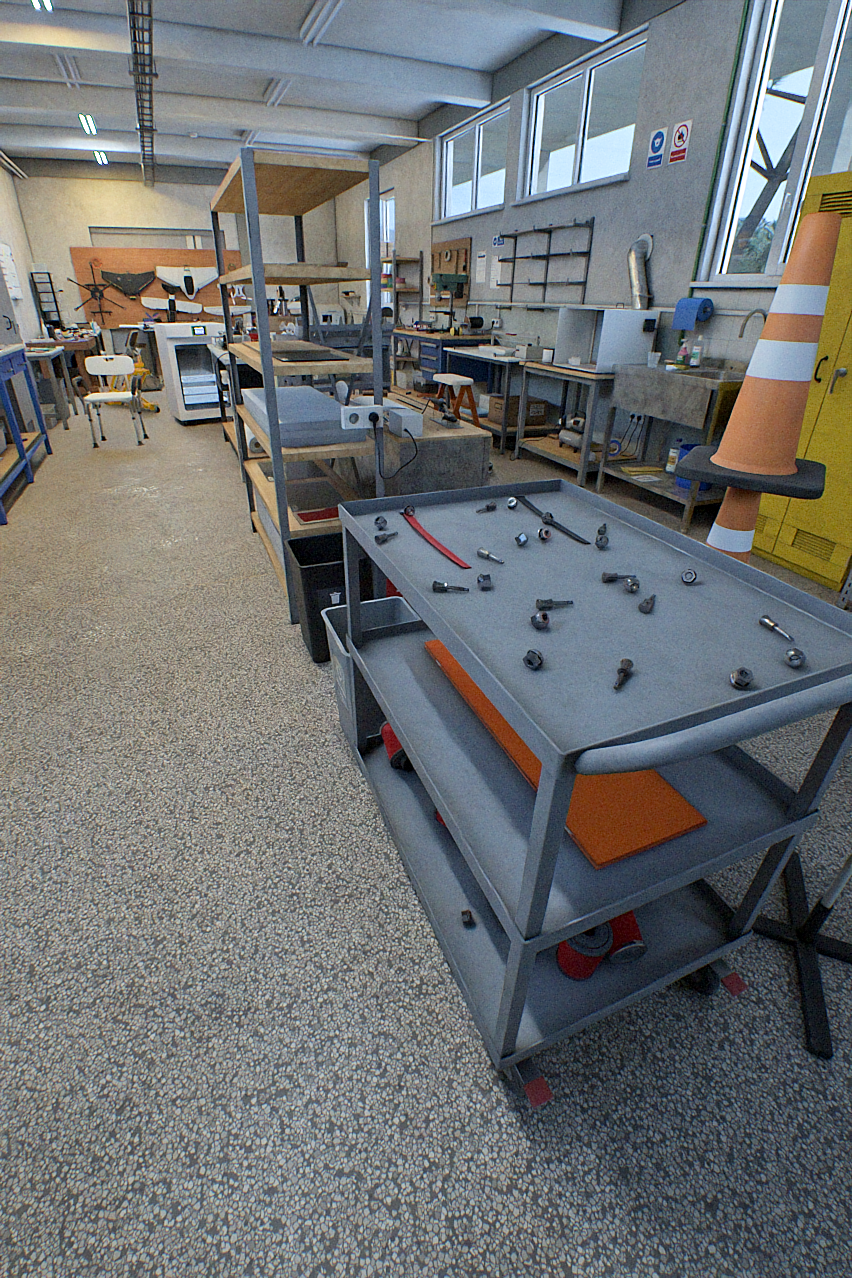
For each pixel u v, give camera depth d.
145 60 4.355
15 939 1.209
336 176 1.813
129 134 7.112
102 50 4.160
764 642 0.777
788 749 1.783
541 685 0.682
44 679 2.045
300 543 2.160
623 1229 0.830
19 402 4.841
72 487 4.097
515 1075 0.944
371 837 1.473
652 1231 0.828
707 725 0.468
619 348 3.831
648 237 3.961
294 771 1.673
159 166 8.954
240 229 9.790
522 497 1.321
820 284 0.958
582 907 0.773
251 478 2.916
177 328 5.529
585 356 4.328
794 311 0.982
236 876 1.364
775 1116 0.954
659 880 0.811
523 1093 0.943
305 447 2.163
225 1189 0.865
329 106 6.223
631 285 4.046
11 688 1.994
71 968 1.160
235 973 1.164
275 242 10.109
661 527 1.094
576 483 4.353
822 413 2.673
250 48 4.482
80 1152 0.897
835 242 0.935
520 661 0.727
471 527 1.147
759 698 0.631
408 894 1.332
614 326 3.738
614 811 0.904
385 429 2.376
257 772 1.667
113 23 4.105
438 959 1.199
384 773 1.447
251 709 1.920
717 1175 0.885
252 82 5.502
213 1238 0.814
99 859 1.394
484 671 0.661
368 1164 0.898
